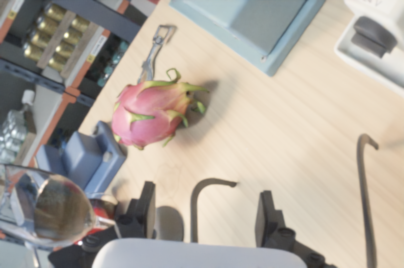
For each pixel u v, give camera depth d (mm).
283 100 415
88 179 594
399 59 330
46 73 2136
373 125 336
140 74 605
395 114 323
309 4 409
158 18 641
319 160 364
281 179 387
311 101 390
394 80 328
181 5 579
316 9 412
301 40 422
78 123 2525
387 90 335
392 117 325
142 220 236
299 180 373
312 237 344
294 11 410
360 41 320
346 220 327
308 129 383
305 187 366
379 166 321
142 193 252
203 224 439
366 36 317
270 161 403
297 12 413
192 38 559
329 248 329
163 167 516
